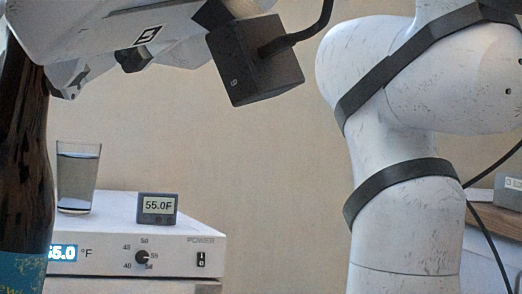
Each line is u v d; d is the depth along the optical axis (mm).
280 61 763
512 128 1347
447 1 1349
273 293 3061
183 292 2382
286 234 3057
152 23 774
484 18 1328
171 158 2950
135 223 2437
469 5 1338
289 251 3064
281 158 3035
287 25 3009
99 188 2903
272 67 756
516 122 1341
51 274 2305
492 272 2785
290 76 765
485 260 2813
